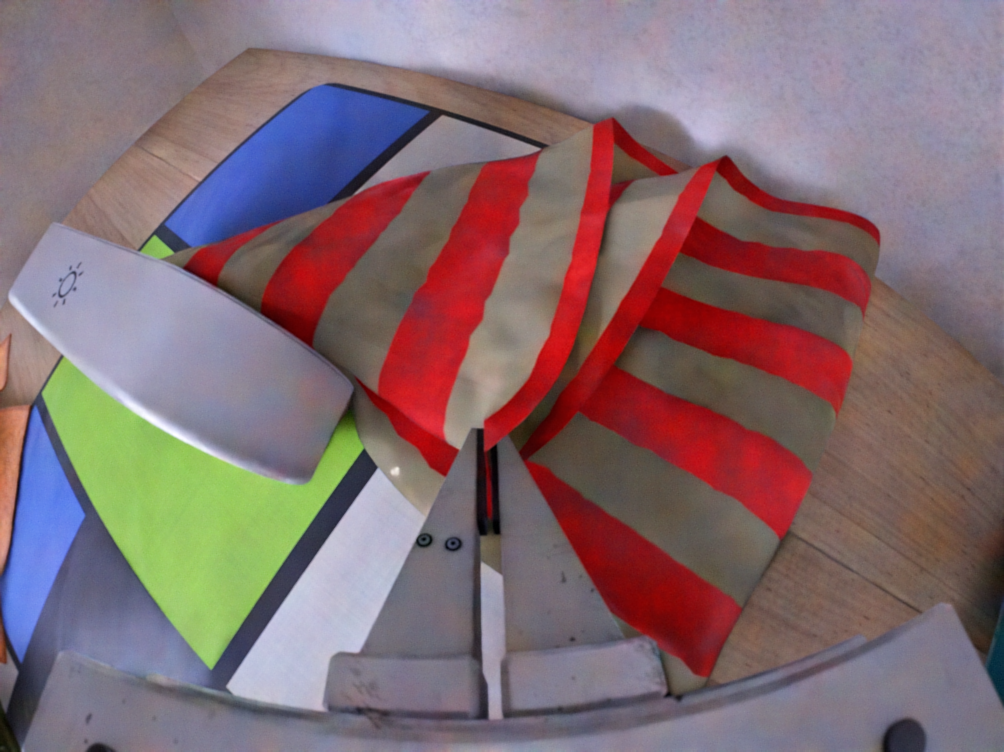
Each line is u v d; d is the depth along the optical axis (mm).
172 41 340
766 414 108
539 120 205
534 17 180
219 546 132
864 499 124
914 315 150
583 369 127
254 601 125
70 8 207
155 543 133
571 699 54
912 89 97
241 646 118
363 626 121
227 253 123
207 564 130
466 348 124
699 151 198
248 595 126
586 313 134
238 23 293
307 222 135
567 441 125
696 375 127
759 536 93
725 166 152
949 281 142
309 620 122
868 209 154
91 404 159
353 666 60
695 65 157
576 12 166
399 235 140
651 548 98
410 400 117
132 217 211
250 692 112
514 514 91
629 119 208
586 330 132
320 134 213
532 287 133
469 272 138
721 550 92
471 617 70
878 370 142
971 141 90
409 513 135
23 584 123
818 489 128
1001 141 79
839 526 122
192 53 374
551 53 196
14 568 126
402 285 128
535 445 118
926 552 111
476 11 193
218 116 242
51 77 237
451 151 196
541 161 156
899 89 101
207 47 354
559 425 119
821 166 156
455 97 218
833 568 117
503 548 83
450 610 72
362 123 213
